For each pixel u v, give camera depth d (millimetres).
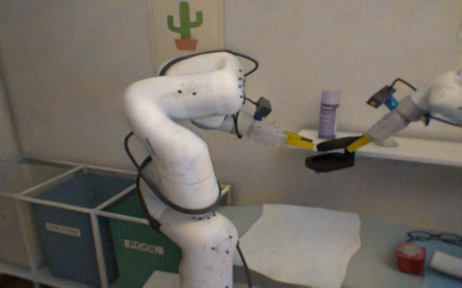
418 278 1011
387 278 1010
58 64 1817
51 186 1838
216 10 1458
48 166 2032
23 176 2088
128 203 1671
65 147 2003
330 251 1119
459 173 1377
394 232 1218
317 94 1446
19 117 2036
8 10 1799
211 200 655
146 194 731
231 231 693
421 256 997
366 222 1276
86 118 1881
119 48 1670
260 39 1443
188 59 707
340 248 1134
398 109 952
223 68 626
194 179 620
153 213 758
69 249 1696
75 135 1948
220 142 1670
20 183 2080
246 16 1430
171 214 735
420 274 1016
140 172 688
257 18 1419
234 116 1006
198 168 616
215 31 1490
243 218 1302
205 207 653
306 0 1339
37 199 1605
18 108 2014
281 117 1529
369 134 981
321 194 1595
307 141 1103
